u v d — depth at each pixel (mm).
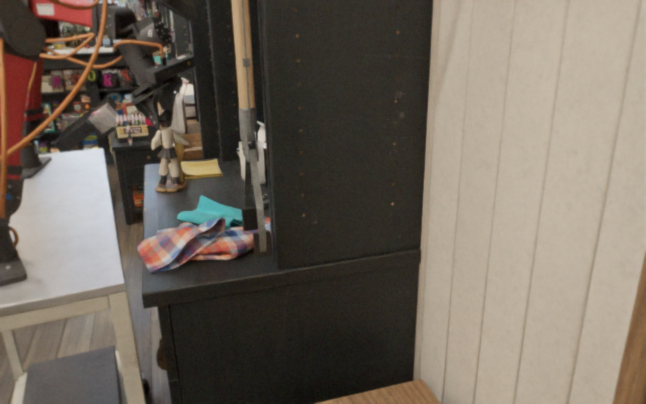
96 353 1695
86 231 1015
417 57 855
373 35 821
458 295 869
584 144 568
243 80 803
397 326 1029
